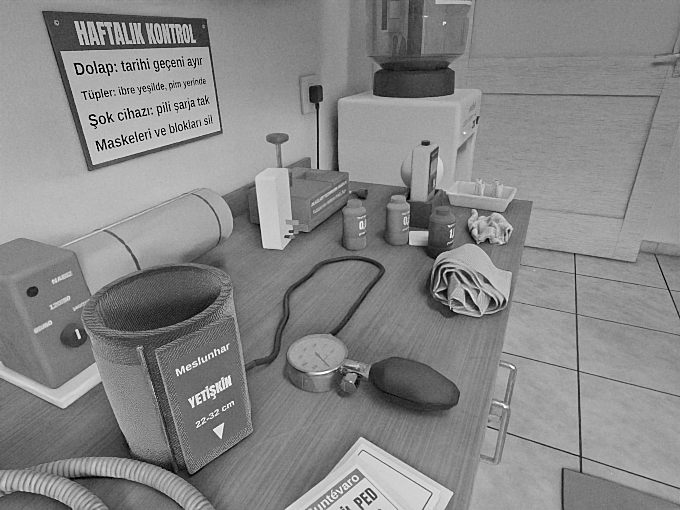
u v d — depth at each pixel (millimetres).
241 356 372
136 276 369
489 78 2228
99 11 556
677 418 1362
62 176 549
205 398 323
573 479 1174
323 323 527
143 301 381
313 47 1042
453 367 449
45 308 393
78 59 538
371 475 325
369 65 1362
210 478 342
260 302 574
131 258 475
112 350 297
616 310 1904
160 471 333
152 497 329
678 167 2180
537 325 1823
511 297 568
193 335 300
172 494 319
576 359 1625
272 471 346
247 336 508
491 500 1139
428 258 675
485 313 529
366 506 301
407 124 1071
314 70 1064
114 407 333
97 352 312
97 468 339
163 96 664
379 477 323
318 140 1095
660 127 1998
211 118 765
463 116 1039
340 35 1155
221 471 347
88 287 432
